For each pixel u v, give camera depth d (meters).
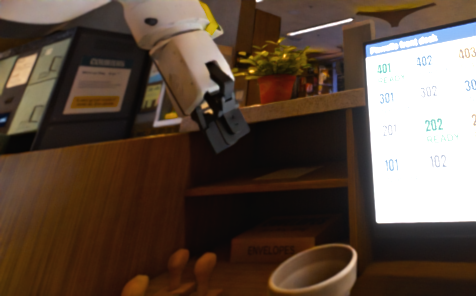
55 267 0.464
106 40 2.093
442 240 0.566
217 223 0.720
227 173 0.775
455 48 0.466
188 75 0.346
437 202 0.398
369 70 0.505
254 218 0.795
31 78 1.931
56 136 1.753
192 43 0.366
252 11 2.296
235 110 0.370
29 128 1.730
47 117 1.738
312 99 0.618
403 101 0.464
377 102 0.479
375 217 0.420
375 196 0.430
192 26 0.394
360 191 0.545
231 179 0.717
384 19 5.487
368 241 0.531
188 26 0.389
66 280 0.471
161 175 0.631
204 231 0.687
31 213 0.454
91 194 0.522
